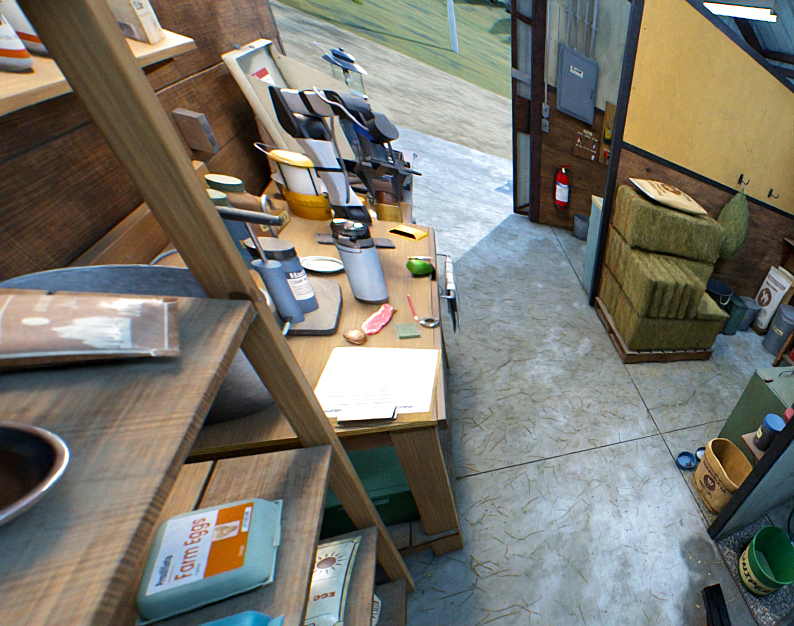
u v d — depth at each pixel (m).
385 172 1.038
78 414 0.313
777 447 1.360
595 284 3.000
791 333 3.521
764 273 4.150
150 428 0.326
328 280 1.016
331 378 0.820
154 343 0.362
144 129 0.344
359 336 0.914
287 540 0.544
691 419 2.522
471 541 1.379
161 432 0.327
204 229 0.407
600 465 1.900
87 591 0.246
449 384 1.886
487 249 3.126
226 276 0.443
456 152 4.709
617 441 2.077
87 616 0.238
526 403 2.007
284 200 1.308
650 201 2.464
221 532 0.477
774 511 2.181
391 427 0.802
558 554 1.475
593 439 2.010
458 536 1.277
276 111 0.976
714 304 3.059
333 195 1.111
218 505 0.541
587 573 1.467
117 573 0.259
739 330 4.153
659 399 2.541
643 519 1.763
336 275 1.075
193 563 0.446
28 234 0.636
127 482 0.294
